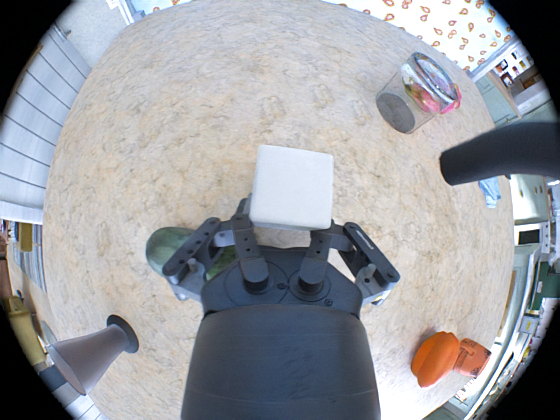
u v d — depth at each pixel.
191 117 0.206
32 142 0.211
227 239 0.136
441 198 0.227
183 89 0.211
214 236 0.131
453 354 0.127
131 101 0.202
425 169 0.230
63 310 0.140
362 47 0.258
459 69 0.331
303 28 0.250
